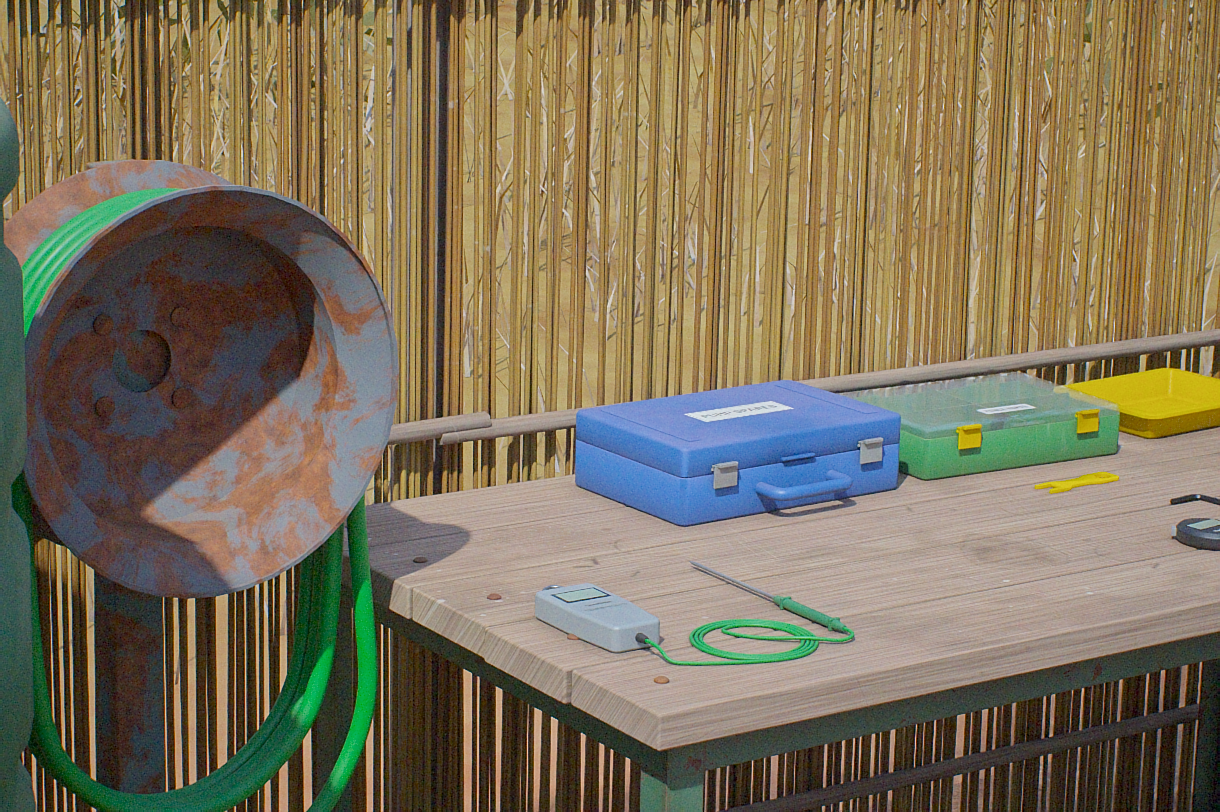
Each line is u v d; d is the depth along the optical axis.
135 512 2.710
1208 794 3.852
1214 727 3.831
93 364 2.689
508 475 3.224
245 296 2.745
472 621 2.695
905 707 2.645
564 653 2.601
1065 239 3.615
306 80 2.970
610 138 3.200
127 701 2.800
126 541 2.611
